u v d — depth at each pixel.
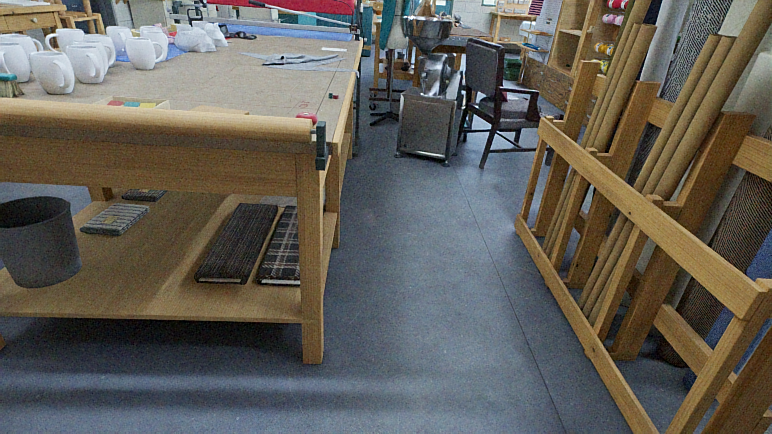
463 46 4.012
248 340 1.689
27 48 1.503
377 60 5.402
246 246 1.784
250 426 1.373
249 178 1.235
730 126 1.271
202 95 1.440
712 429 1.253
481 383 1.581
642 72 1.831
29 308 1.465
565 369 1.670
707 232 1.555
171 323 1.744
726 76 1.198
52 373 1.507
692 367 1.446
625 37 1.669
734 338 1.070
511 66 6.975
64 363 1.546
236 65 1.942
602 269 1.757
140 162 1.204
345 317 1.839
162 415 1.390
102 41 1.643
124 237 1.872
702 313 1.564
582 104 2.194
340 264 2.180
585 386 1.606
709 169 1.336
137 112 0.996
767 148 1.220
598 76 2.114
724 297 1.079
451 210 2.799
